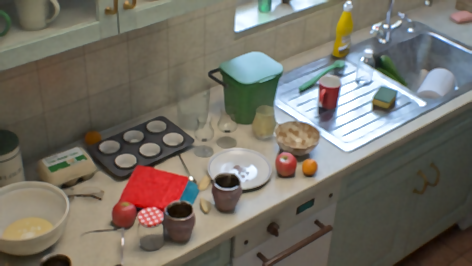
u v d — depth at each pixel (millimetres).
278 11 2689
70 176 2104
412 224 2908
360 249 2710
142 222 1878
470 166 3009
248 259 2208
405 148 2551
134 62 2305
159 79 2412
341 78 2715
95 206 2068
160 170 2143
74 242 1948
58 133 2244
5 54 1642
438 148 2722
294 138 2352
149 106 2443
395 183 2631
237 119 2427
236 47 2581
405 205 2779
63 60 2124
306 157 2300
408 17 3153
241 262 2190
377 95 2564
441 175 2863
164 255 1923
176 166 2234
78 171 2115
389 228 2787
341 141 2375
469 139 2868
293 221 2264
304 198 2240
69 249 1926
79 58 2158
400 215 2809
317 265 2522
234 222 2039
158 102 2461
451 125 2703
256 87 2344
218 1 1993
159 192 2058
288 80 2678
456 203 3106
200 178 2192
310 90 2632
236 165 2238
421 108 2559
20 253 1828
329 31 2890
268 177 2179
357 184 2448
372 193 2551
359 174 2425
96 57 2197
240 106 2381
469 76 2954
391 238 2847
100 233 1980
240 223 2040
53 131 2228
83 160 2125
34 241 1801
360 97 2612
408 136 2443
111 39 2201
